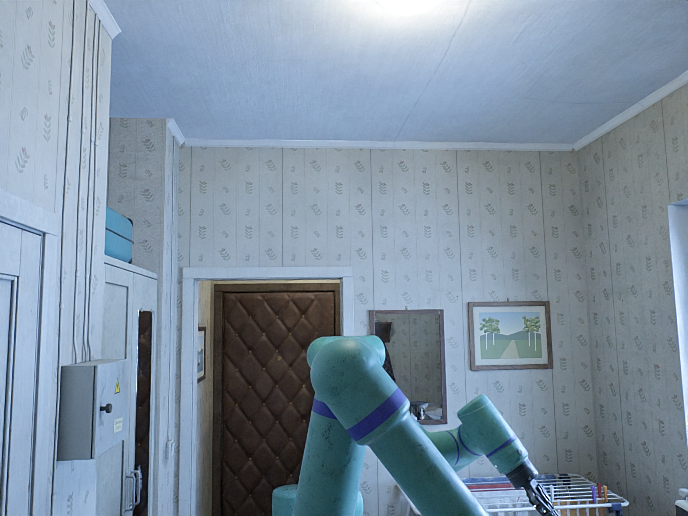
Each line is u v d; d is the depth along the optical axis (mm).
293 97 2694
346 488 1147
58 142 1586
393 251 3324
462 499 1006
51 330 1504
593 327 3317
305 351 4259
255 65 2355
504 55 2302
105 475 2051
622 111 2946
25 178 1390
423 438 1037
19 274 1360
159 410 2765
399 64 2367
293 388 4206
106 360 1817
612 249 3115
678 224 2650
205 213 3248
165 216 2906
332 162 3354
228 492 4079
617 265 3068
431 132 3225
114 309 2164
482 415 1498
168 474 2942
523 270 3384
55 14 1571
